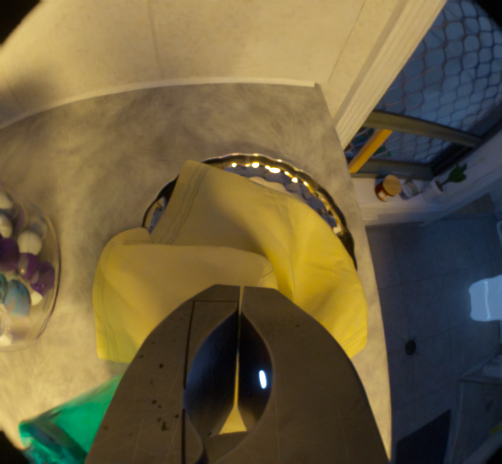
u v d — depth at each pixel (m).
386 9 0.172
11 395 0.126
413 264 1.095
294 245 0.191
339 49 0.227
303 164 0.240
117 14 0.148
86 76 0.206
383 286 1.039
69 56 0.171
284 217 0.185
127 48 0.191
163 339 0.065
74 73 0.195
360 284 0.185
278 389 0.052
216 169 0.192
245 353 0.089
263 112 0.253
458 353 0.991
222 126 0.240
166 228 0.192
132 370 0.052
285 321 0.081
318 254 0.203
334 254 0.198
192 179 0.190
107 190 0.204
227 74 0.254
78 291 0.175
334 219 0.213
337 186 0.238
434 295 1.065
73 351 0.160
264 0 0.167
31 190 0.191
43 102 0.212
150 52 0.204
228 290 0.104
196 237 0.199
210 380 0.077
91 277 0.180
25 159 0.199
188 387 0.053
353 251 0.198
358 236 0.225
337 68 0.264
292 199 0.200
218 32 0.198
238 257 0.155
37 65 0.157
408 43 0.204
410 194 0.730
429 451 0.802
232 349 0.093
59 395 0.144
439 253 1.141
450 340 1.007
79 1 0.111
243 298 0.097
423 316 1.024
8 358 0.140
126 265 0.151
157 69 0.228
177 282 0.141
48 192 0.194
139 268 0.149
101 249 0.188
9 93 0.166
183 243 0.195
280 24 0.196
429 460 0.781
